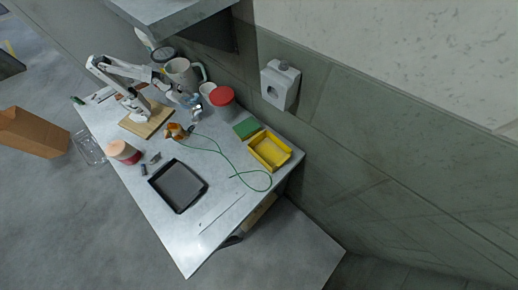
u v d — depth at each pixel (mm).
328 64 314
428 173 321
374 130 341
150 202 551
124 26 844
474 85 200
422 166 320
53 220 1375
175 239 495
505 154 223
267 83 399
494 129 214
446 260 461
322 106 397
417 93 246
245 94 634
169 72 702
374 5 214
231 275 1138
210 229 503
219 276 1139
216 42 427
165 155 632
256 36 394
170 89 617
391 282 658
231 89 621
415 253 549
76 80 2230
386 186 429
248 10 359
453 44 190
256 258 1177
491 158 236
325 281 1096
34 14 643
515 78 176
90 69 480
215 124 690
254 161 601
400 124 295
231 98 599
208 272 1153
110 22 801
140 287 1133
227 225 505
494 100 197
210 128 681
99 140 682
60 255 1250
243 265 1161
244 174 580
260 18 351
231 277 1133
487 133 221
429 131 269
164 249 1233
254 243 1221
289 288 1089
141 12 262
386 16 213
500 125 207
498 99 194
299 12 286
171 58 717
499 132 212
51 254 1257
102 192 1467
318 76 347
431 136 272
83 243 1281
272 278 1119
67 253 1254
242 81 583
